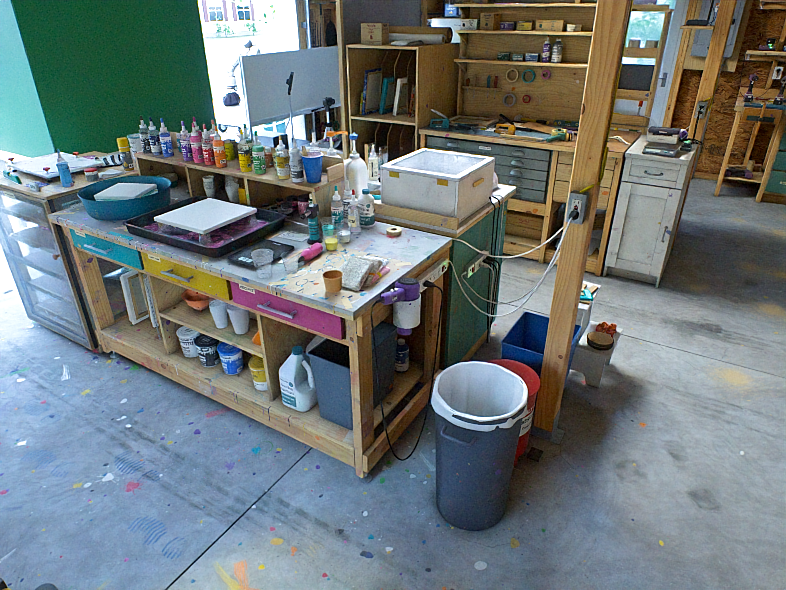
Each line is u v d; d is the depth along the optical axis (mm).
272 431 2469
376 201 2638
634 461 2293
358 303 1773
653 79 3853
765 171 5177
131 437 2436
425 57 4000
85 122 3462
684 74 5853
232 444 2396
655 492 2145
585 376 2750
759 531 1979
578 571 1847
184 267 2193
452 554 1908
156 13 3680
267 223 2416
